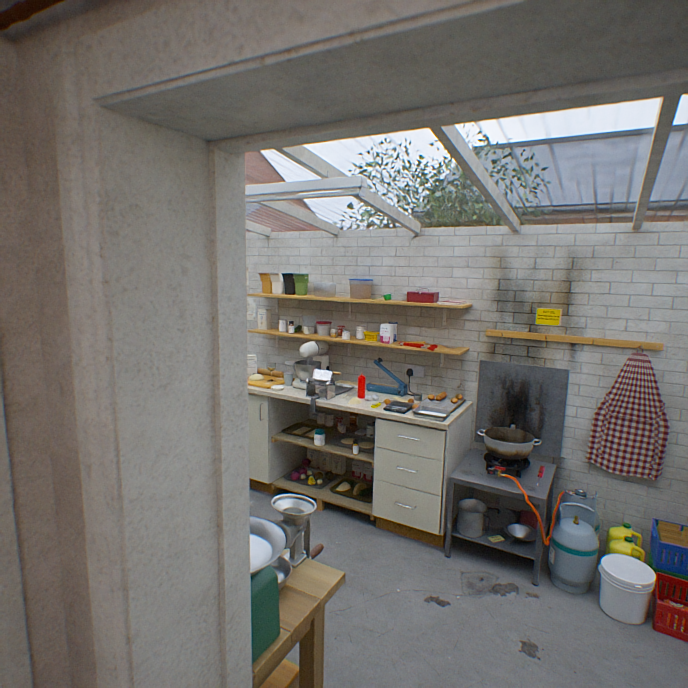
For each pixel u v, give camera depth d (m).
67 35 0.559
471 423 3.507
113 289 0.584
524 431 3.172
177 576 0.724
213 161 0.694
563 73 0.432
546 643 2.372
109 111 0.557
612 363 2.996
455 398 3.319
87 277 0.586
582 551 2.679
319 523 3.455
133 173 0.592
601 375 3.036
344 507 3.695
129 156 0.585
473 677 2.165
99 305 0.583
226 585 0.809
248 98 0.513
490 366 3.368
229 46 0.431
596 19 0.339
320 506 3.623
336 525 3.433
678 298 2.780
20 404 0.662
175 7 0.450
